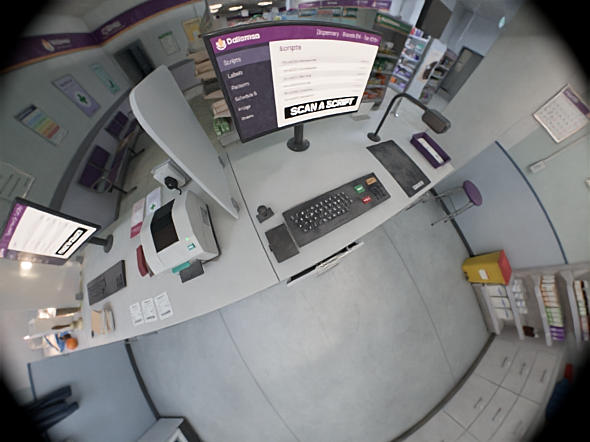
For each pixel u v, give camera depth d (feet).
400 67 7.624
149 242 0.966
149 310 1.145
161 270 0.981
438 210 4.710
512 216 1.968
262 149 1.924
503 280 2.028
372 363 2.948
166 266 0.990
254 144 1.974
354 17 3.566
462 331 2.809
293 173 1.744
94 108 3.509
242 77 0.724
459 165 3.361
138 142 7.534
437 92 11.585
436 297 3.491
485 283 2.851
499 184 2.183
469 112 2.197
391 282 3.860
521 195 1.575
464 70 8.109
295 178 1.715
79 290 1.107
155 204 1.618
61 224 0.573
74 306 0.865
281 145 1.941
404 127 2.204
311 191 1.643
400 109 7.808
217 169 1.399
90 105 3.189
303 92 1.025
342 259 4.217
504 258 2.184
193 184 1.753
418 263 4.002
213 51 0.493
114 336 0.944
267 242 1.443
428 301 3.483
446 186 4.221
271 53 0.637
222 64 0.588
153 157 6.480
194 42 2.139
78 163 2.899
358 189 1.561
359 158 1.833
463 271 3.673
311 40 0.614
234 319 3.627
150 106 0.389
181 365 2.911
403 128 2.186
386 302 3.645
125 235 1.503
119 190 4.927
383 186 1.599
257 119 1.108
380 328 3.361
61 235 0.620
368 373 2.826
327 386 2.767
